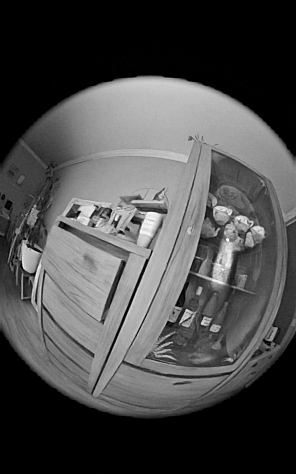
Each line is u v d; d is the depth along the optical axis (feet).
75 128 2.108
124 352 0.731
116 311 0.898
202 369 0.552
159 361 0.686
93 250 0.938
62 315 0.983
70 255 0.969
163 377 0.588
